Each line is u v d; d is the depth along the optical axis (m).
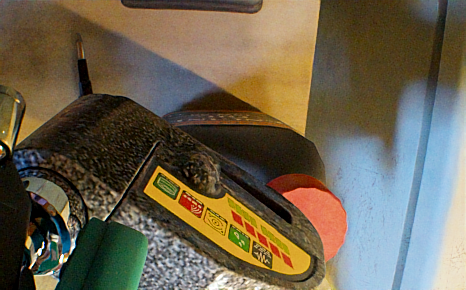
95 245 0.071
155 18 0.368
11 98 0.078
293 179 0.209
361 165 0.597
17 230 0.073
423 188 0.439
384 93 0.531
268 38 0.390
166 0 0.325
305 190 0.201
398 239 0.488
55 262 0.087
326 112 0.751
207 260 0.098
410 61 0.466
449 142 0.397
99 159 0.094
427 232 0.429
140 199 0.095
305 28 0.392
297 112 0.416
